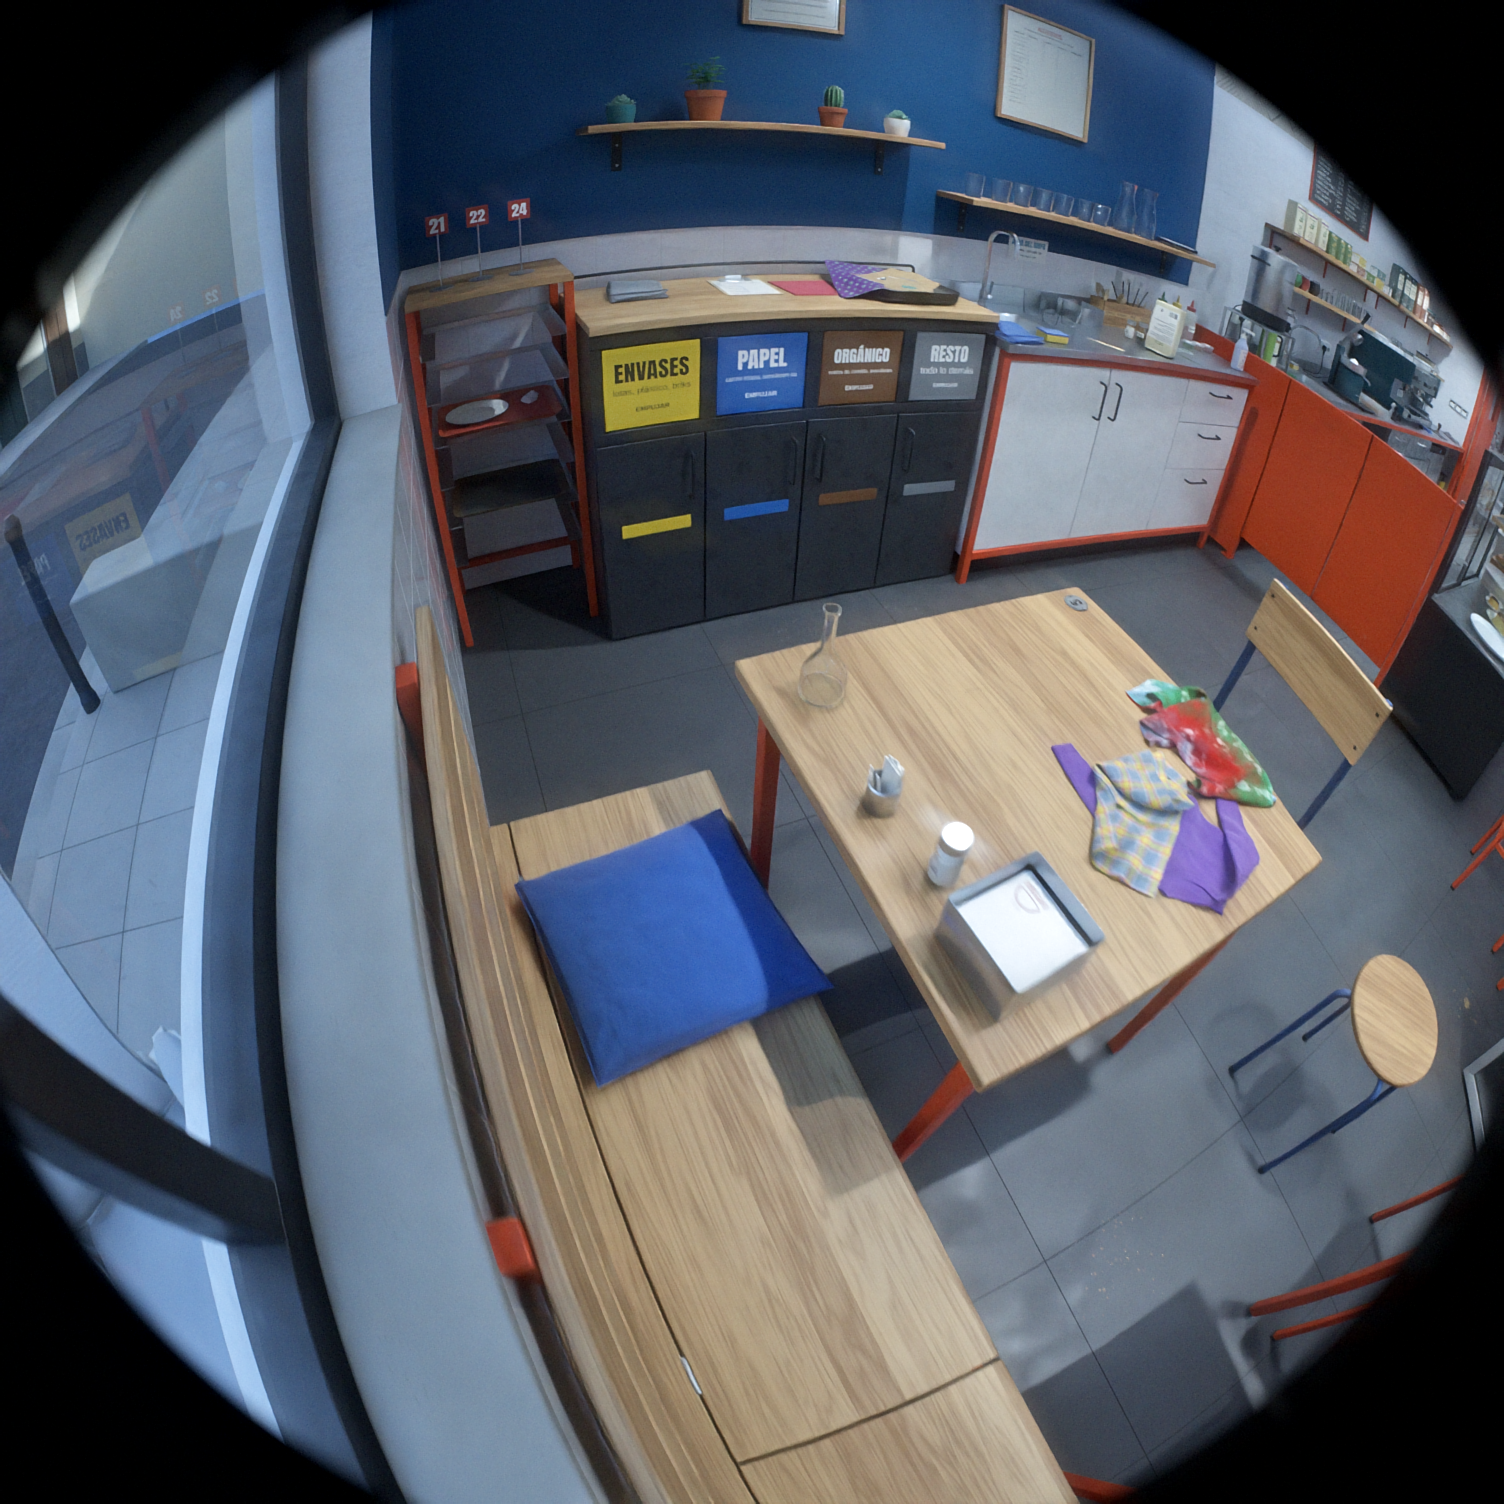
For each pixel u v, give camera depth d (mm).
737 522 2183
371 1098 464
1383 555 2125
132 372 7138
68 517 3622
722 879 1138
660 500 2036
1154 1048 1458
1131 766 1000
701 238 1925
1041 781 1006
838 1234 845
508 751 2010
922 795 983
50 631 1764
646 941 1051
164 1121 275
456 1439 290
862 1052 1481
